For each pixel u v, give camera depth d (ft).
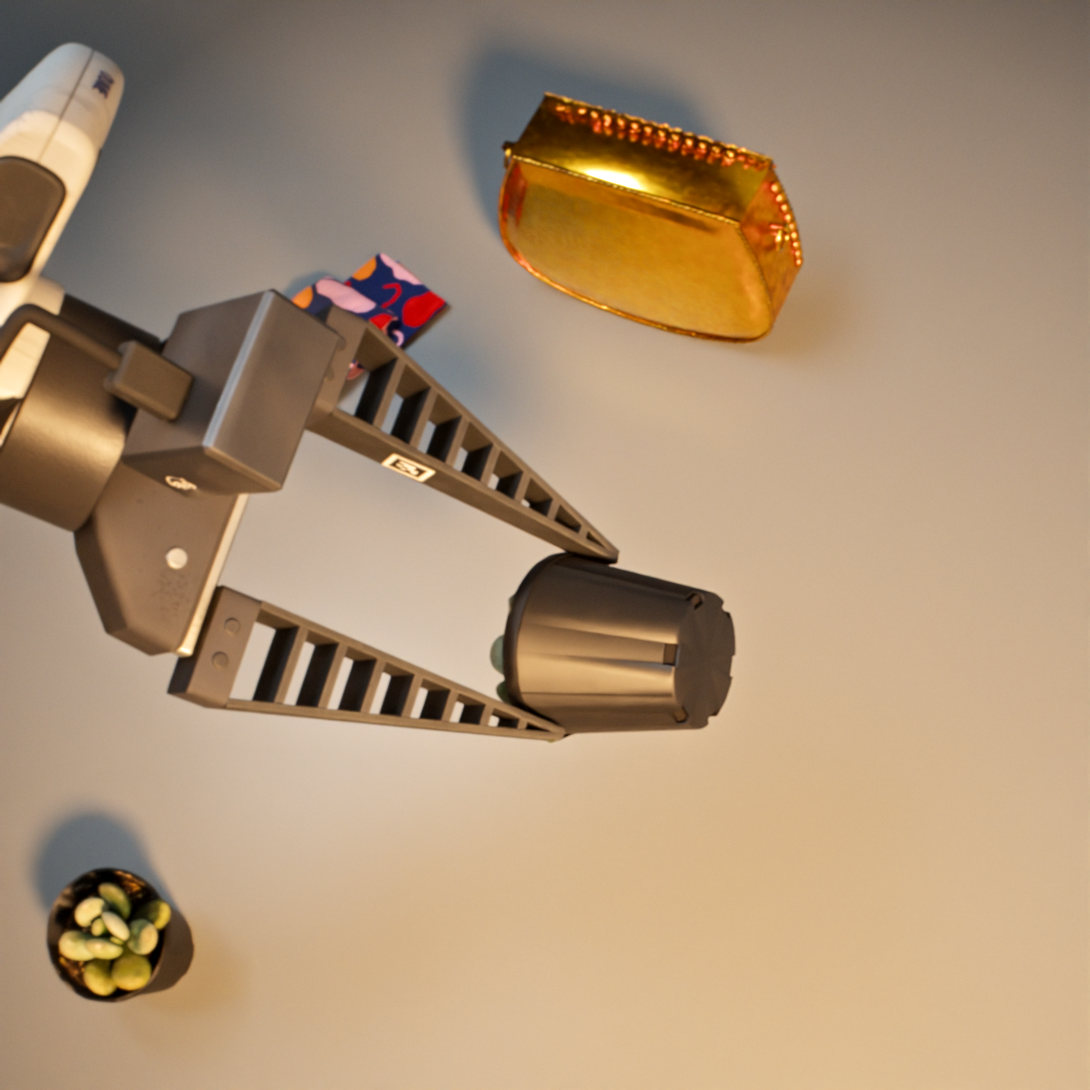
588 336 2.413
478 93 2.549
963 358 2.397
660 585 1.421
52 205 0.903
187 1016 2.141
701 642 1.422
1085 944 2.158
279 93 2.561
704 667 1.436
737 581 2.301
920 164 2.498
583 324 2.419
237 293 2.448
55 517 1.115
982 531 2.320
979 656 2.268
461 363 2.403
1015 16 2.590
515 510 1.400
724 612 1.460
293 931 2.172
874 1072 2.116
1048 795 2.214
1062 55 2.565
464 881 2.189
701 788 2.221
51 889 2.190
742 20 2.587
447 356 2.407
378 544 2.323
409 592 2.302
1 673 2.279
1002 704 2.249
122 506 1.117
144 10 2.631
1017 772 2.223
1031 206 2.475
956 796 2.215
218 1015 2.141
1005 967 2.152
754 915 2.174
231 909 2.181
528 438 2.366
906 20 2.586
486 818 2.212
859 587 2.297
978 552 2.311
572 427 2.370
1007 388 2.383
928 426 2.366
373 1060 2.125
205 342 0.969
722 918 2.173
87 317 1.071
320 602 2.300
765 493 2.338
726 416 2.372
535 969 2.157
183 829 2.212
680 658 1.385
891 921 2.170
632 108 2.534
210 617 1.201
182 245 2.477
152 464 0.980
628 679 1.392
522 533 2.325
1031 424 2.366
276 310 0.944
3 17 2.644
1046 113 2.529
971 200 2.478
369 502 2.342
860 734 2.239
